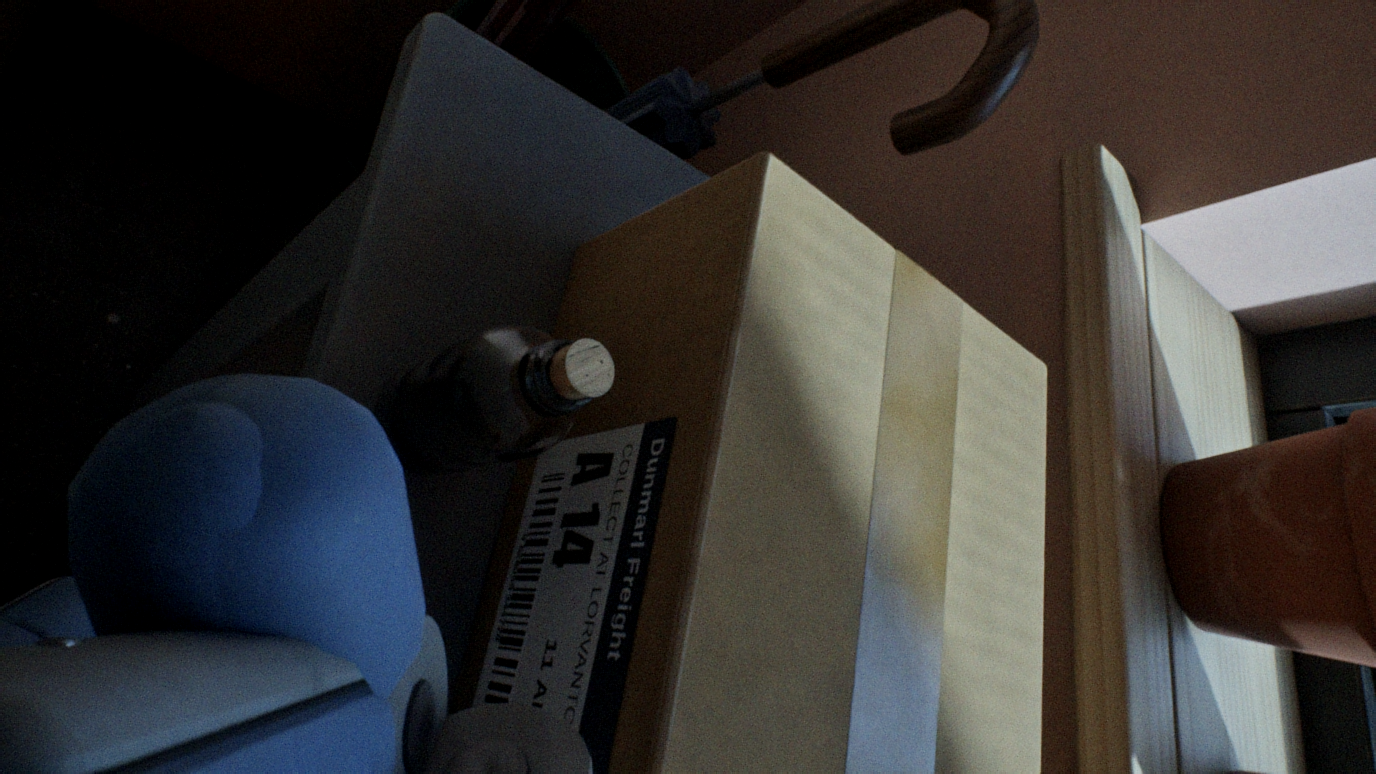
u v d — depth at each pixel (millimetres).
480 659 270
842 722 236
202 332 645
